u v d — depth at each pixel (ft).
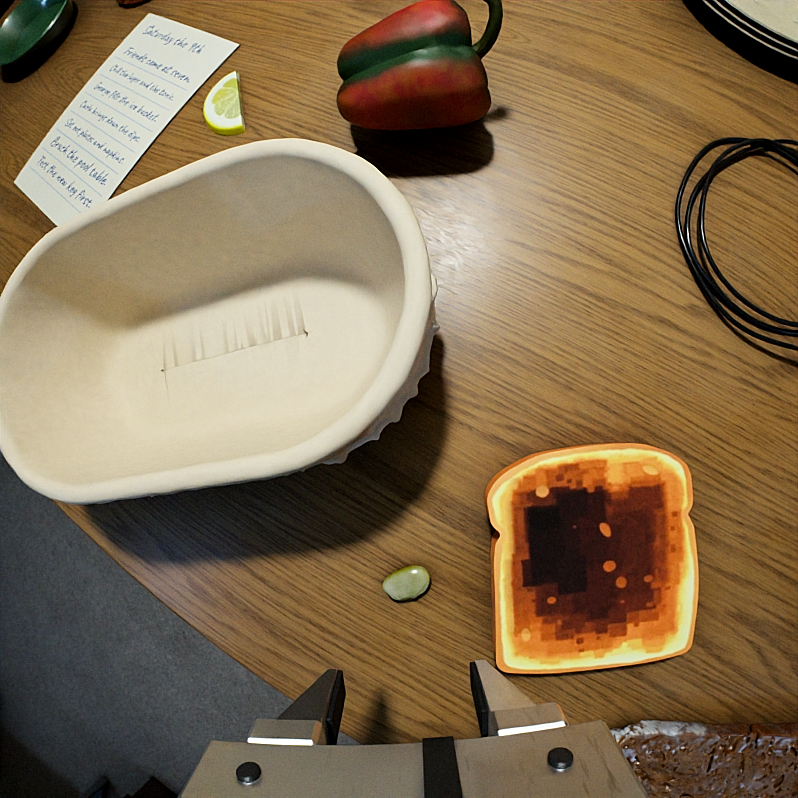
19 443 0.685
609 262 0.780
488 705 0.399
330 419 0.742
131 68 1.045
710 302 0.737
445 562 0.801
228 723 3.422
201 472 0.582
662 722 0.683
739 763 0.620
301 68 0.937
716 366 0.729
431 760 0.293
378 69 0.684
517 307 0.808
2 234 1.104
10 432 0.684
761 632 0.671
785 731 0.609
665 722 0.682
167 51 1.023
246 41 0.979
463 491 0.805
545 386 0.790
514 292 0.811
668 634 0.652
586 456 0.703
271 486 0.874
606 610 0.678
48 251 0.692
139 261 0.798
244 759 0.309
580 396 0.776
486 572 0.786
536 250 0.808
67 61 1.127
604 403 0.767
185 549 0.903
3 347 0.712
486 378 0.811
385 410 0.557
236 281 0.877
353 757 0.311
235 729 3.406
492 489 0.728
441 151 0.856
